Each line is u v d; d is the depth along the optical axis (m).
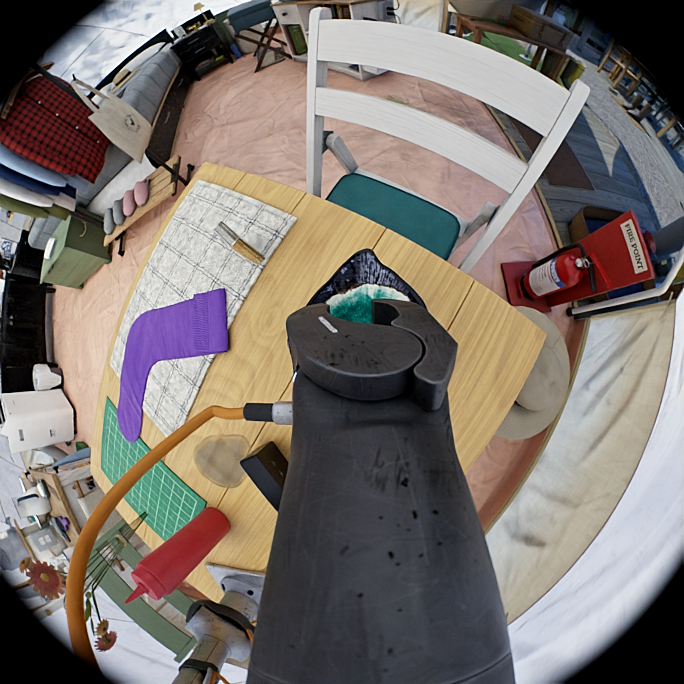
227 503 0.284
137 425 0.316
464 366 0.244
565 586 0.202
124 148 0.583
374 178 0.525
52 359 1.499
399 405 0.077
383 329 0.106
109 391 0.337
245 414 0.102
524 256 0.856
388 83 0.996
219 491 0.286
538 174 0.211
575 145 0.771
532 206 0.846
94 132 0.487
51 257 0.888
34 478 0.426
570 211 0.803
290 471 0.069
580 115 0.733
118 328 0.335
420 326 0.106
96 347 1.278
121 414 0.323
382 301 0.157
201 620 0.157
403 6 0.616
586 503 0.368
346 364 0.082
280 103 1.111
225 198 0.300
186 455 0.297
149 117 0.880
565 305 0.810
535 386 0.442
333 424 0.072
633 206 0.676
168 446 0.081
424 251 0.256
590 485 0.393
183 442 0.299
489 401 0.237
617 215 0.636
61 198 0.548
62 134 0.315
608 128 0.666
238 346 0.288
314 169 0.441
